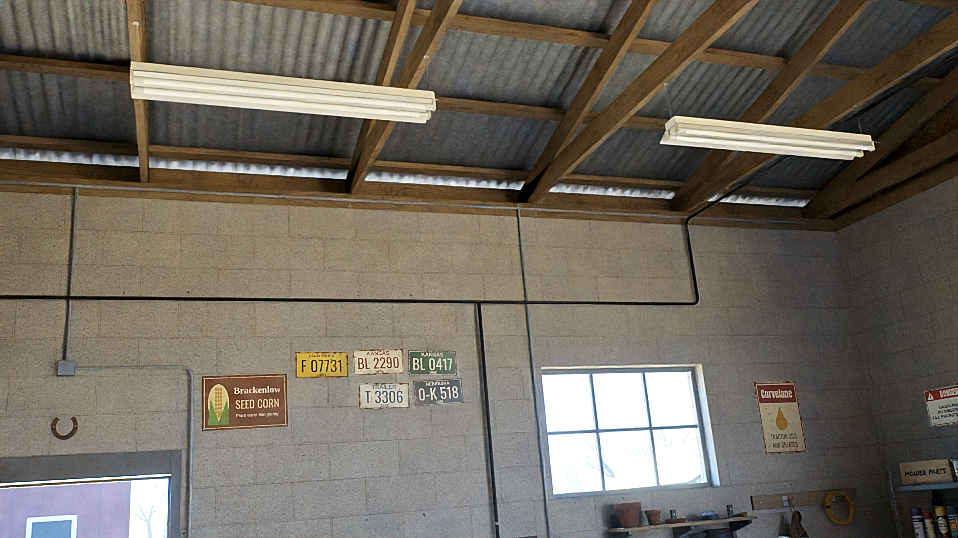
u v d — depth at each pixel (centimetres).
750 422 569.6
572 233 565.0
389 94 351.3
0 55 408.9
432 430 493.3
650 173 598.1
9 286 438.9
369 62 458.6
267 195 498.4
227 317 472.1
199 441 448.4
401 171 539.4
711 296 588.7
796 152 442.8
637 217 587.3
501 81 487.6
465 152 542.0
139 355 450.8
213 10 411.5
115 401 440.1
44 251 449.7
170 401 449.2
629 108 440.5
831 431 590.0
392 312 506.1
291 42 436.6
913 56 417.9
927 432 562.1
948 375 547.8
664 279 579.4
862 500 581.9
